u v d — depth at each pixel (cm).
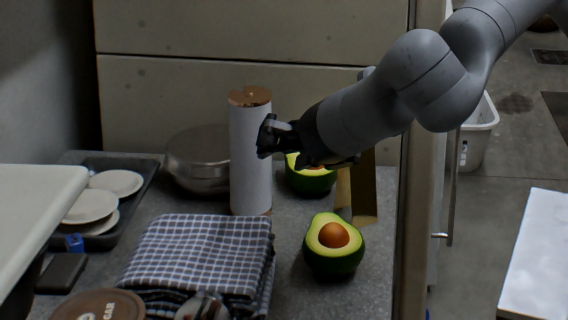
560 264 130.0
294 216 114.3
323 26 127.0
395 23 126.5
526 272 127.4
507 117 369.6
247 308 88.4
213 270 90.9
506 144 341.5
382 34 127.1
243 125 107.6
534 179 311.8
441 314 229.4
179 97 131.3
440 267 251.8
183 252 93.1
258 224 98.7
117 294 81.9
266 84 130.2
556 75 427.5
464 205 289.9
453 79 72.4
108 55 129.6
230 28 127.4
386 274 101.8
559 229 140.4
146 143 134.0
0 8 112.3
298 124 89.2
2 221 56.0
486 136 309.4
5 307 54.6
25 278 55.3
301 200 118.7
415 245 138.8
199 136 122.6
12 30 116.1
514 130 355.9
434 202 228.8
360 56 128.4
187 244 94.8
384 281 100.4
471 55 77.9
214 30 127.6
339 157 86.6
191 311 85.5
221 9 126.5
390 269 102.9
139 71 130.1
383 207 117.9
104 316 78.4
